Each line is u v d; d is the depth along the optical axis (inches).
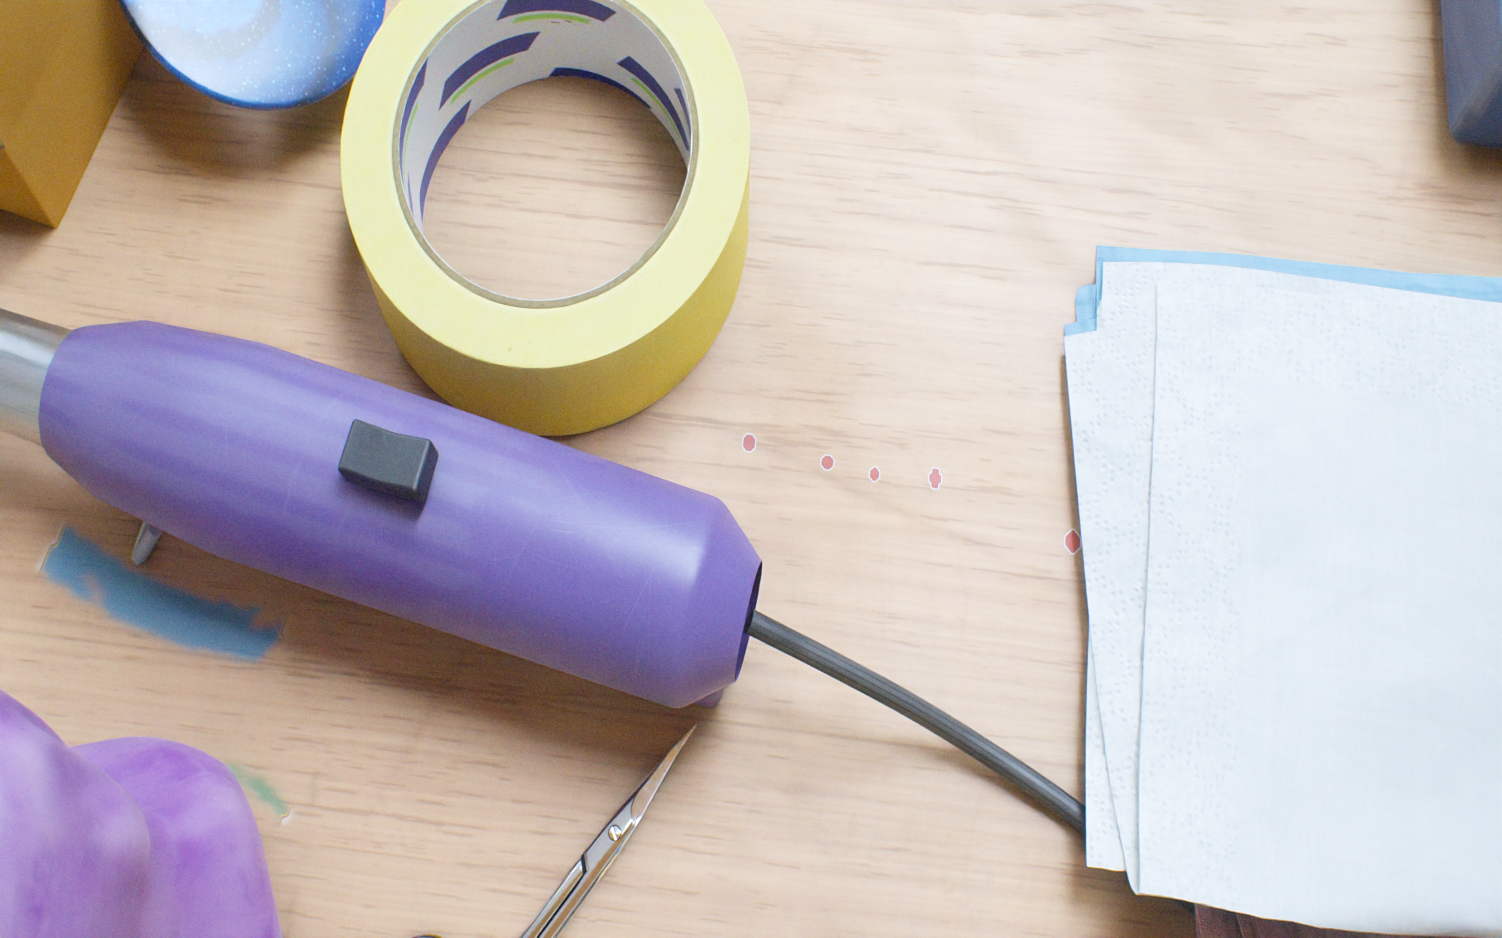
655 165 18.41
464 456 15.01
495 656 16.61
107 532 17.04
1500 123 17.73
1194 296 17.32
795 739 16.33
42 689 16.51
